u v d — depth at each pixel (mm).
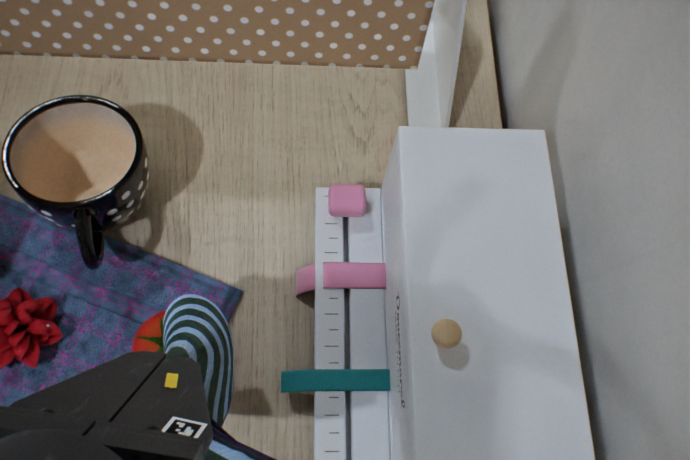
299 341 489
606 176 417
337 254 493
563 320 382
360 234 501
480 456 348
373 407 451
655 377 356
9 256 492
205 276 498
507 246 398
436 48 589
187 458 183
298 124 563
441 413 355
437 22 586
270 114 564
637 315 376
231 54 516
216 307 417
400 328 403
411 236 395
